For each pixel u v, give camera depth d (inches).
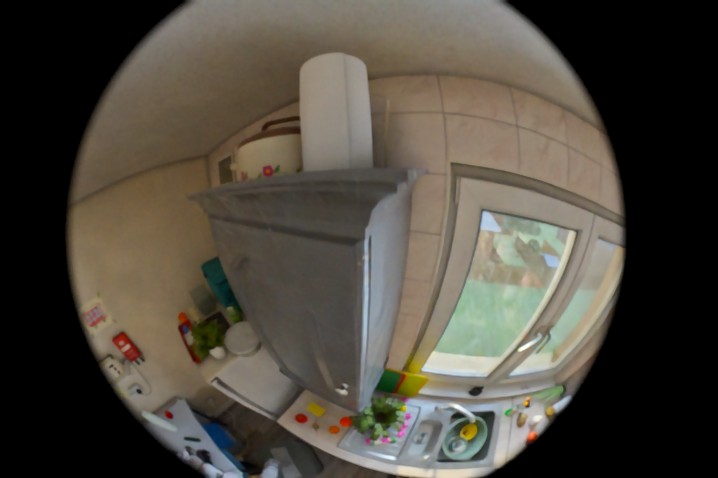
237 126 21.83
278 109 19.42
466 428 13.69
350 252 5.99
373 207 4.36
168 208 27.35
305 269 7.54
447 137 12.29
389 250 9.35
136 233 18.63
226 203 8.58
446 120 11.67
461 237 17.34
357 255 6.03
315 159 8.10
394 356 25.66
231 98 11.88
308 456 18.06
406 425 17.59
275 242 7.99
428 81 10.69
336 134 7.36
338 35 5.92
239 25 2.73
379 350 13.87
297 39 5.84
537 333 12.07
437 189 14.58
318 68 6.04
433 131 12.73
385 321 12.76
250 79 9.62
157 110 5.78
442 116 11.71
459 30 3.06
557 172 6.39
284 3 2.19
